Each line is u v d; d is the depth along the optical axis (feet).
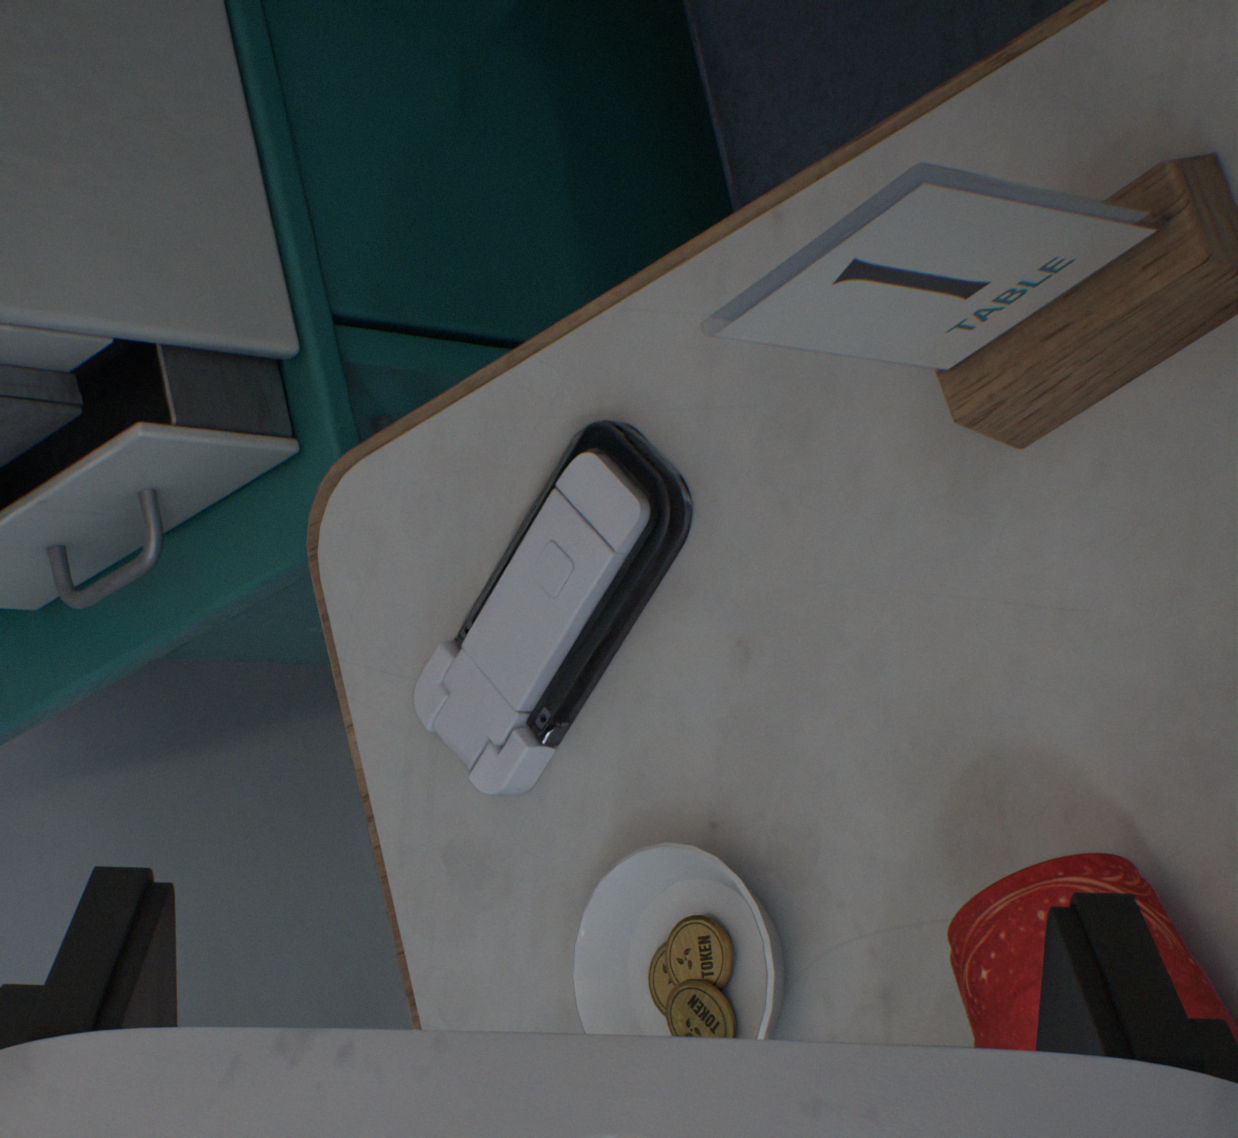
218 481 4.062
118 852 5.369
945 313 2.560
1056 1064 0.737
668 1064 0.732
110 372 4.286
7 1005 0.927
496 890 3.197
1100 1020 0.869
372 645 3.326
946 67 3.933
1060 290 2.580
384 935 5.709
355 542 3.343
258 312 3.989
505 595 3.114
